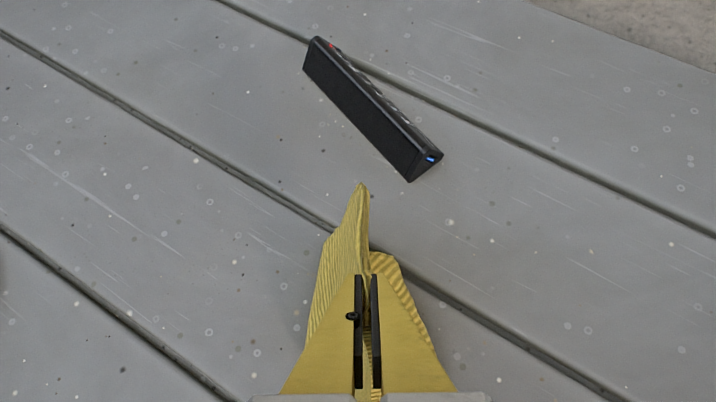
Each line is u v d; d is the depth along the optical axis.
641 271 0.293
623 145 0.326
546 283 0.295
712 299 0.284
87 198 0.343
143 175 0.346
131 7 0.410
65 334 0.307
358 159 0.338
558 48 0.360
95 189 0.345
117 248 0.326
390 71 0.364
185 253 0.321
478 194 0.320
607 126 0.332
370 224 0.318
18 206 0.345
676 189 0.311
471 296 0.295
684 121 0.329
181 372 0.293
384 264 0.295
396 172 0.331
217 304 0.306
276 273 0.311
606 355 0.277
